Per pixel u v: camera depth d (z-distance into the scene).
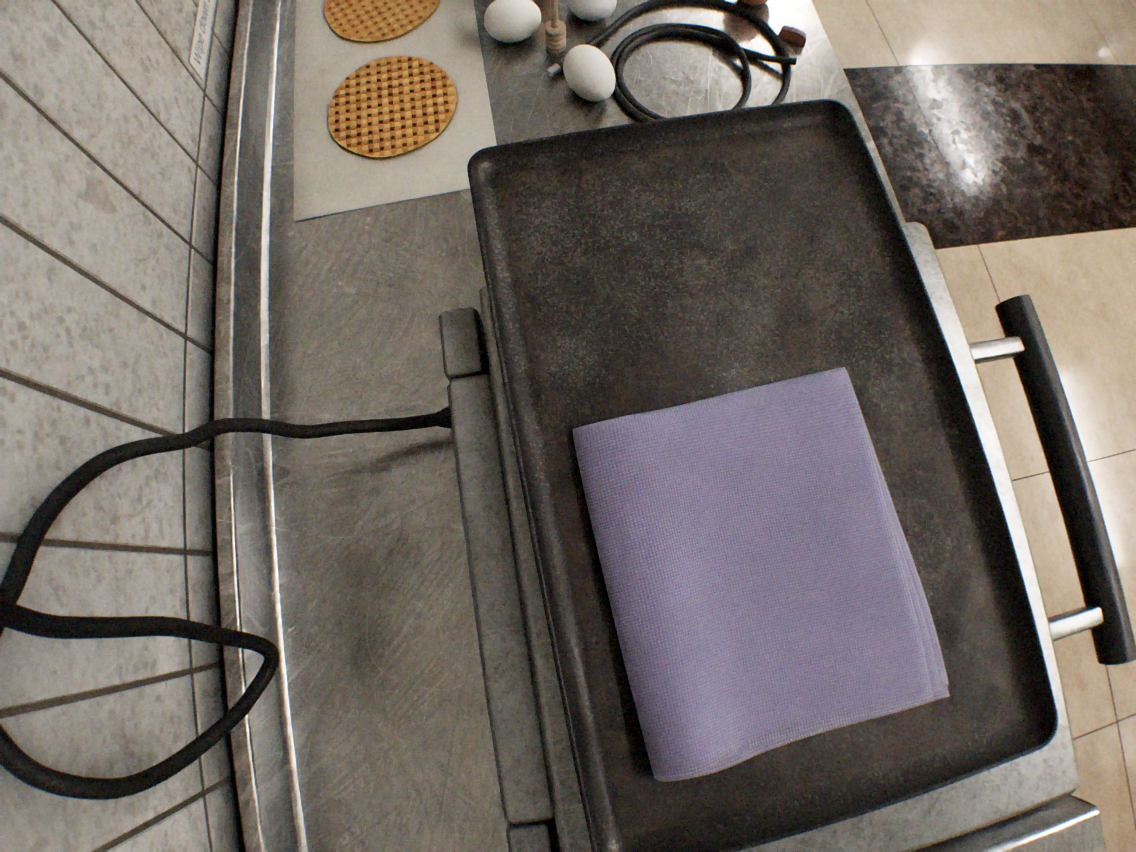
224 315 0.432
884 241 0.346
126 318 0.343
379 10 0.572
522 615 0.305
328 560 0.433
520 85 0.548
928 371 0.325
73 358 0.292
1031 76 1.648
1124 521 1.283
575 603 0.294
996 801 0.267
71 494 0.258
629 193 0.356
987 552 0.298
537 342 0.330
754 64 0.556
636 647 0.278
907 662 0.280
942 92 1.618
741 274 0.341
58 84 0.292
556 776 0.277
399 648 0.417
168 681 0.323
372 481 0.449
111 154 0.340
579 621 0.291
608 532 0.293
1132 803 1.105
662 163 0.361
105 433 0.311
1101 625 0.299
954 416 0.315
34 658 0.232
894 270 0.341
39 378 0.266
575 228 0.349
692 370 0.326
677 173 0.360
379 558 0.434
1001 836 0.352
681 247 0.346
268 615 0.412
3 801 0.196
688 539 0.293
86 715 0.254
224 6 0.513
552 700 0.285
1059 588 1.245
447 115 0.533
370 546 0.436
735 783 0.270
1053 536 1.277
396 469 0.451
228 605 0.376
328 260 0.499
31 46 0.270
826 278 0.341
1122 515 1.287
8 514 0.235
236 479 0.404
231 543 0.387
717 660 0.278
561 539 0.302
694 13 0.574
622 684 0.283
